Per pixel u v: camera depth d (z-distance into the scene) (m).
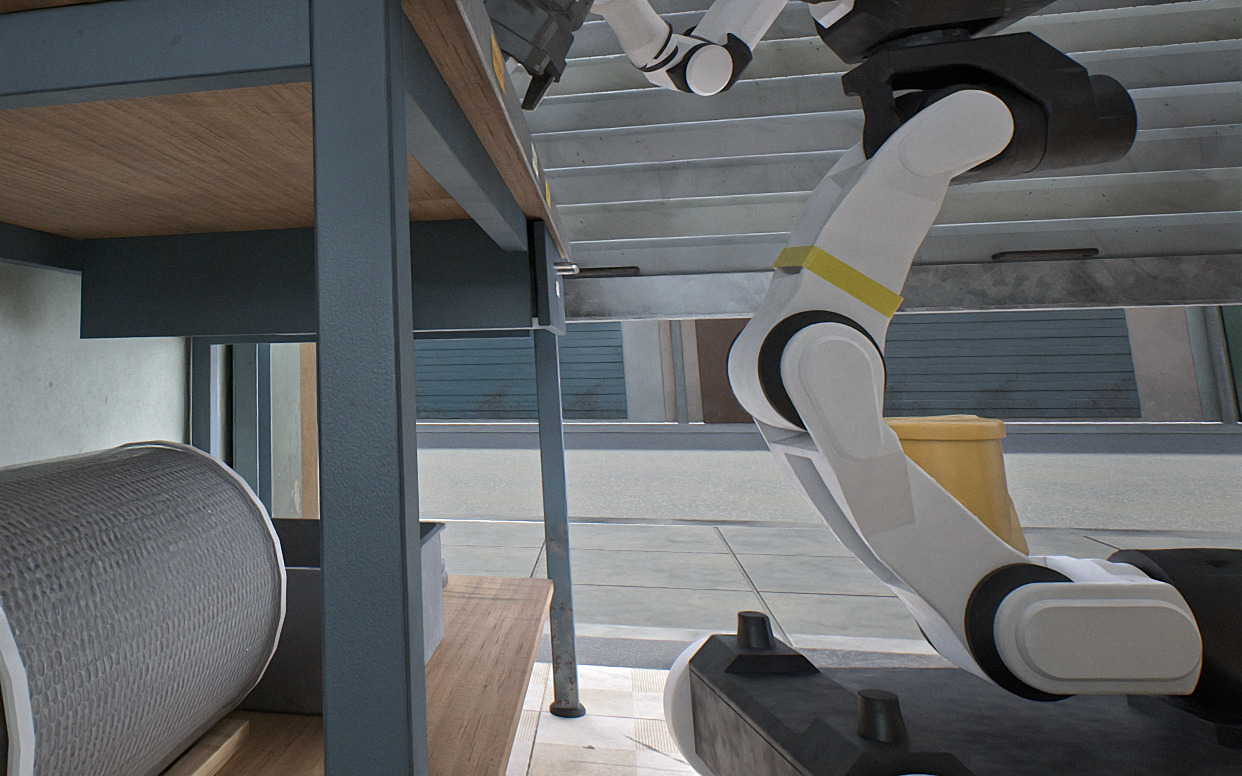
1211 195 1.821
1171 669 1.110
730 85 1.597
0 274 1.448
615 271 2.024
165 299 1.521
